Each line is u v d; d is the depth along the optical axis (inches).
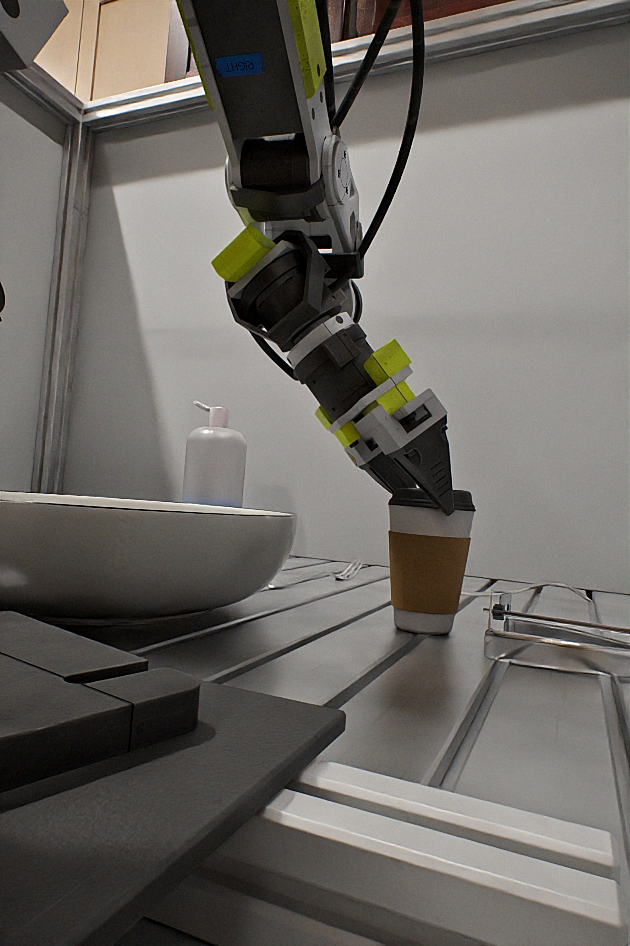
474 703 12.14
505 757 9.20
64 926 3.05
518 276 34.70
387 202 17.26
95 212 47.28
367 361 16.45
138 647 13.94
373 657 14.63
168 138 45.04
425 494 17.45
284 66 14.53
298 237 18.18
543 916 3.97
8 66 6.23
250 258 16.72
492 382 34.84
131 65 65.52
